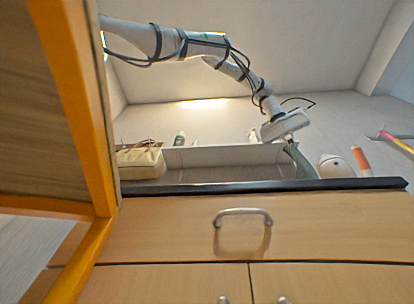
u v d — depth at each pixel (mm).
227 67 718
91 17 159
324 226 349
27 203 306
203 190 432
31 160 265
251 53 1552
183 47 527
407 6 1274
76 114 186
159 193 440
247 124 1337
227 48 612
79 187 305
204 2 1341
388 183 408
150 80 1710
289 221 363
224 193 436
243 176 917
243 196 422
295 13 1377
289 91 1760
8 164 271
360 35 1468
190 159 956
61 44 146
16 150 254
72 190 310
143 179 925
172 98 1823
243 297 272
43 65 182
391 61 1392
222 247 332
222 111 1549
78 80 164
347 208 377
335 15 1387
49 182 297
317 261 312
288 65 1609
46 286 308
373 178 421
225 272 300
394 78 1470
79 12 146
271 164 971
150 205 421
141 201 433
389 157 946
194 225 372
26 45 172
